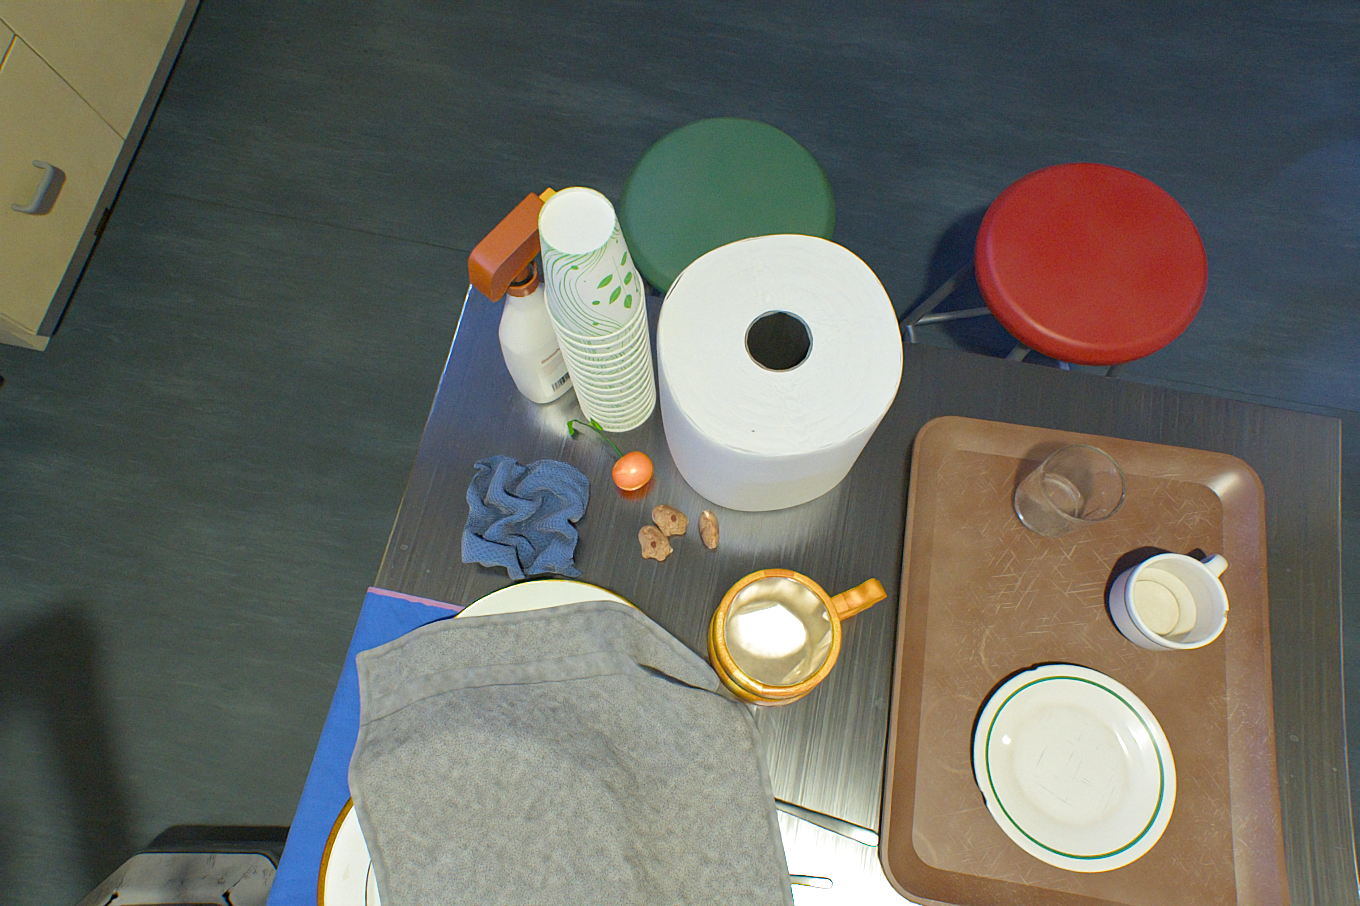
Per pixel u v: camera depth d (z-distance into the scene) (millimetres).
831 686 853
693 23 2181
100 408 1911
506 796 774
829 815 821
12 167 1715
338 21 2195
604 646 841
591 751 788
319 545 1819
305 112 2120
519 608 862
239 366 1935
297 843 817
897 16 2178
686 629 870
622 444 926
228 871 1442
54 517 1844
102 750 1712
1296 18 2151
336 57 2164
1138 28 2156
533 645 852
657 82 2134
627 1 2202
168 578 1804
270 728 1718
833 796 825
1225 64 2122
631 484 880
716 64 2146
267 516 1838
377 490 1851
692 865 795
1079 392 936
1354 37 2130
